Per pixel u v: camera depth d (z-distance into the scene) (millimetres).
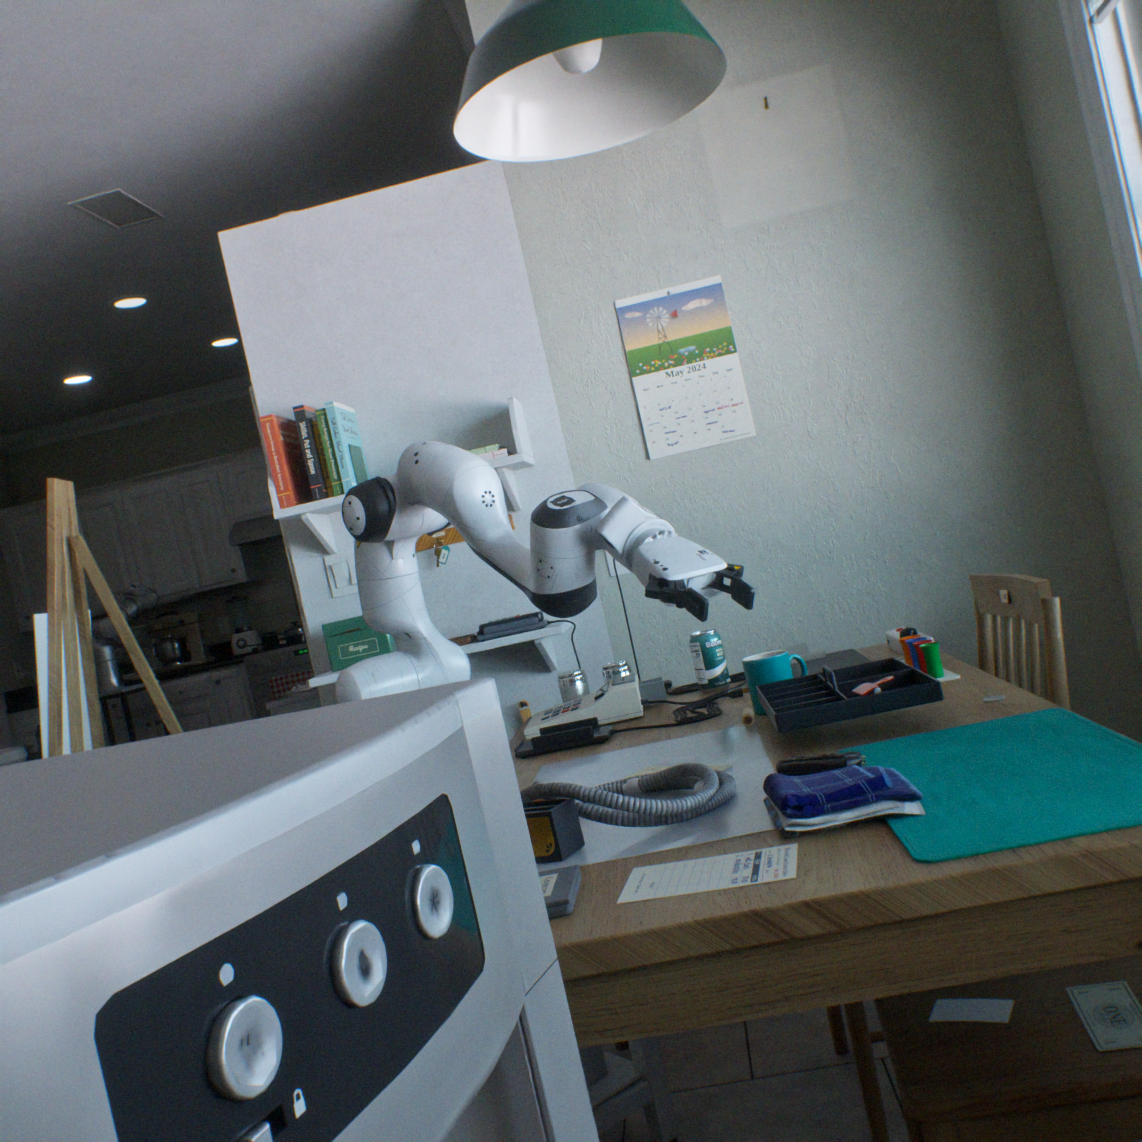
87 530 7203
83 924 225
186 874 248
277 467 2854
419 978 322
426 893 332
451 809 371
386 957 302
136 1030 231
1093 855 933
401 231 2996
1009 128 2818
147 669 2749
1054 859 936
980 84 2822
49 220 4078
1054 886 937
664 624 2960
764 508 2920
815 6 2858
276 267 3036
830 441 2895
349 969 286
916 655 1917
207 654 6988
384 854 318
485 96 1777
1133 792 1046
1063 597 2848
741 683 2250
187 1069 239
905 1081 1197
